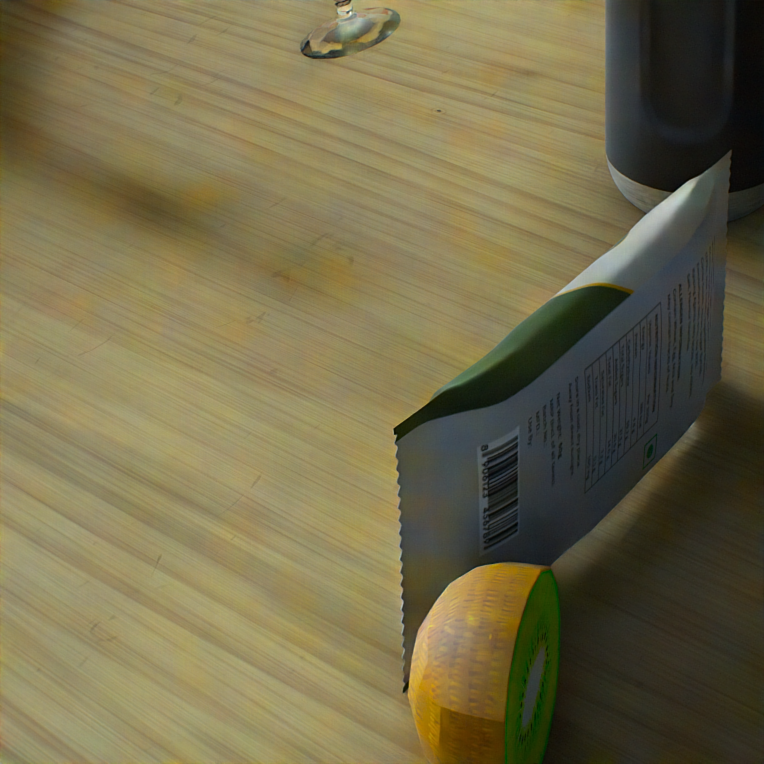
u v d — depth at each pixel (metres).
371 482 0.613
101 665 0.544
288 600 0.564
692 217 0.587
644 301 0.558
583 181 0.786
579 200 0.771
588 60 0.893
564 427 0.535
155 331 0.703
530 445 0.522
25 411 0.662
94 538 0.596
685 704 0.515
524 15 0.946
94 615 0.563
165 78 0.906
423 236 0.753
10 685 0.538
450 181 0.793
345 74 0.895
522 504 0.527
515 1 0.962
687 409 0.602
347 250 0.747
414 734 0.512
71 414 0.658
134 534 0.597
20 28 0.976
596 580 0.563
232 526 0.597
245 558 0.583
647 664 0.530
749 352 0.666
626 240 0.579
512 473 0.519
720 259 0.626
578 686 0.524
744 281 0.708
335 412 0.649
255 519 0.600
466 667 0.458
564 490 0.544
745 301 0.696
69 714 0.527
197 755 0.510
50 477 0.626
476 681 0.457
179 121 0.862
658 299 0.565
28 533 0.600
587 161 0.801
